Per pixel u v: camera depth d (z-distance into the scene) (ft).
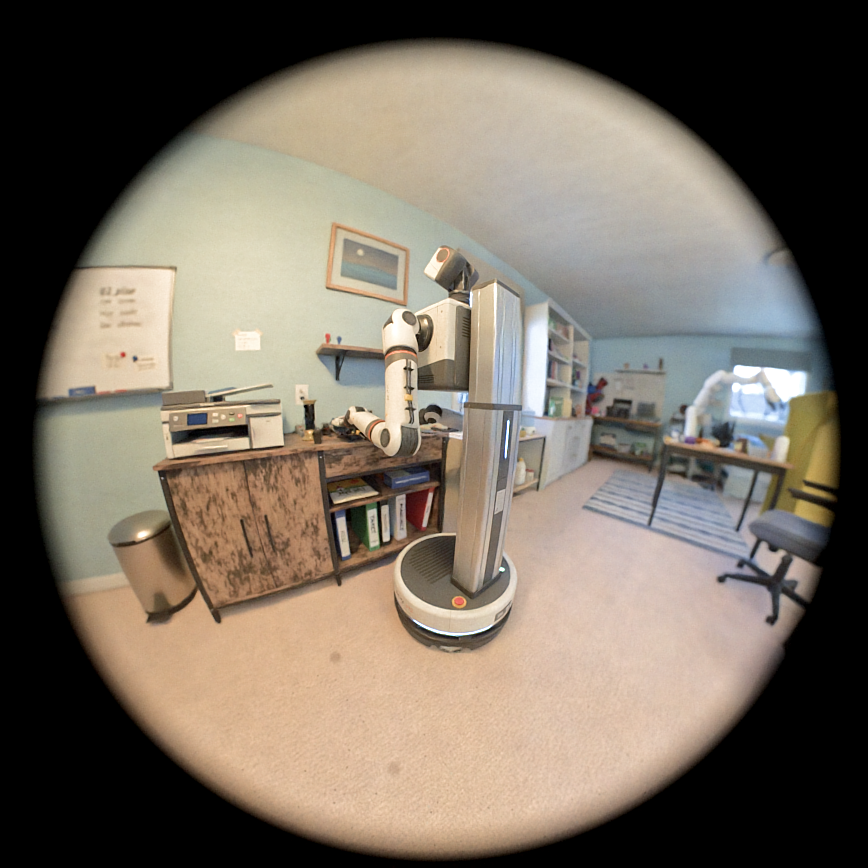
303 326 3.573
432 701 1.782
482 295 1.883
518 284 7.153
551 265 6.259
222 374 2.906
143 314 1.880
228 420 2.089
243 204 2.298
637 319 8.776
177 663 1.453
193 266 2.178
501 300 1.831
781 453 2.459
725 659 1.416
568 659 2.136
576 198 3.340
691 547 3.830
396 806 0.840
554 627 2.646
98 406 1.700
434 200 4.016
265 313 3.113
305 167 2.627
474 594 2.345
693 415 4.721
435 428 4.664
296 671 1.896
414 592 2.455
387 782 1.014
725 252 2.975
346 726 1.440
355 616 2.842
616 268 5.498
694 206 2.326
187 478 1.878
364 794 0.899
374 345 4.518
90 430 1.654
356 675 1.999
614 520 5.518
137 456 2.199
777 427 5.623
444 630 2.184
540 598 3.217
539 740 1.315
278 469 2.565
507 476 2.286
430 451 4.081
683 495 6.801
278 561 2.696
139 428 2.177
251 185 2.242
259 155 2.086
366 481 4.214
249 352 3.108
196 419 1.867
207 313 2.531
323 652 2.213
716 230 2.561
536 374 7.587
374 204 3.664
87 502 1.669
